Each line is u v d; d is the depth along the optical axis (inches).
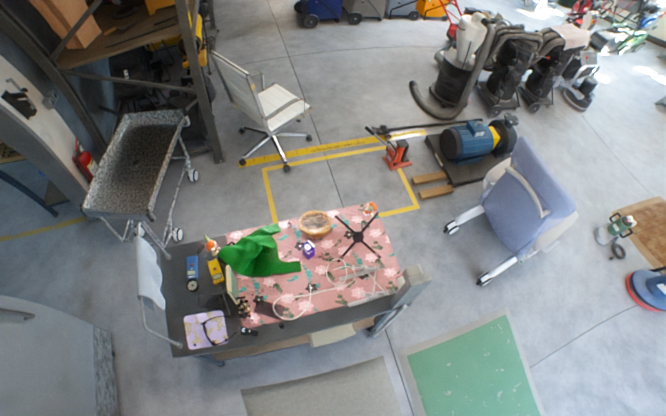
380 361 87.18
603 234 108.03
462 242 107.23
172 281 64.15
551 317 93.46
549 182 64.79
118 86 95.32
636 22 182.06
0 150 75.64
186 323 59.94
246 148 122.93
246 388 81.68
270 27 170.81
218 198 111.53
